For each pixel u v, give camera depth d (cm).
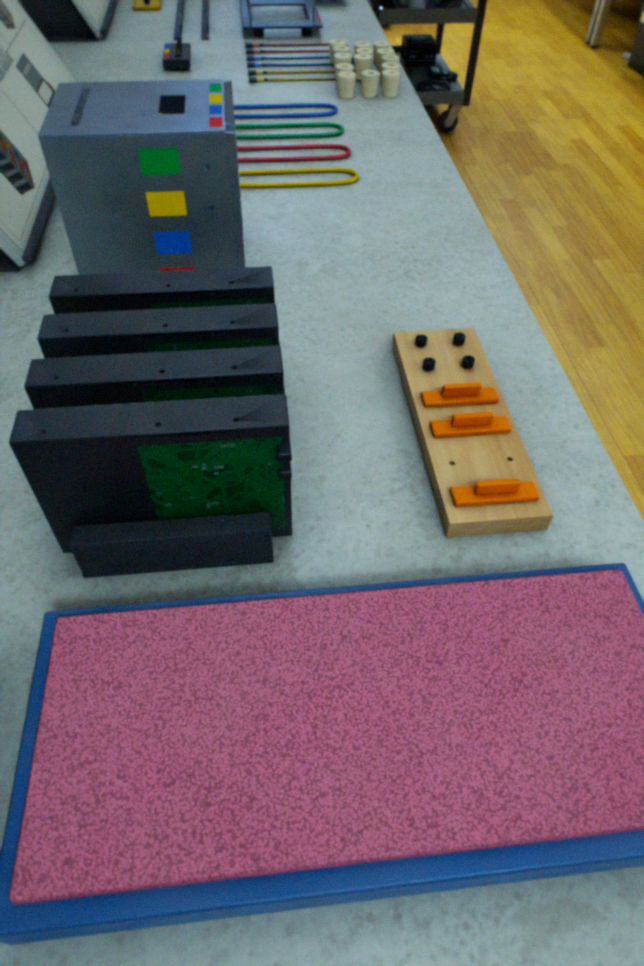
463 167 270.0
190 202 54.1
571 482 47.3
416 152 82.3
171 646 34.3
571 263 224.0
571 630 35.3
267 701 32.5
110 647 34.2
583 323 202.0
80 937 29.4
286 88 95.4
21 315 59.1
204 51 105.1
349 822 29.0
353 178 76.4
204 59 102.7
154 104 53.1
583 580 37.3
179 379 37.9
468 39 375.9
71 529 39.7
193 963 28.9
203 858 28.0
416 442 49.6
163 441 35.4
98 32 106.4
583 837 29.7
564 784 30.2
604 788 30.1
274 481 38.9
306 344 57.1
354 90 95.4
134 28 112.0
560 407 52.4
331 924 29.9
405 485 46.9
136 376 37.8
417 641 34.7
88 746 30.9
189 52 100.1
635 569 42.6
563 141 288.0
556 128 297.0
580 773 30.5
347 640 34.7
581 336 197.8
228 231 56.4
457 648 34.5
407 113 90.2
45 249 66.3
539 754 31.0
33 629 39.1
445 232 69.7
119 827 28.7
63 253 65.9
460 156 276.7
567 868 29.6
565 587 37.0
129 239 56.0
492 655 34.3
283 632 34.9
